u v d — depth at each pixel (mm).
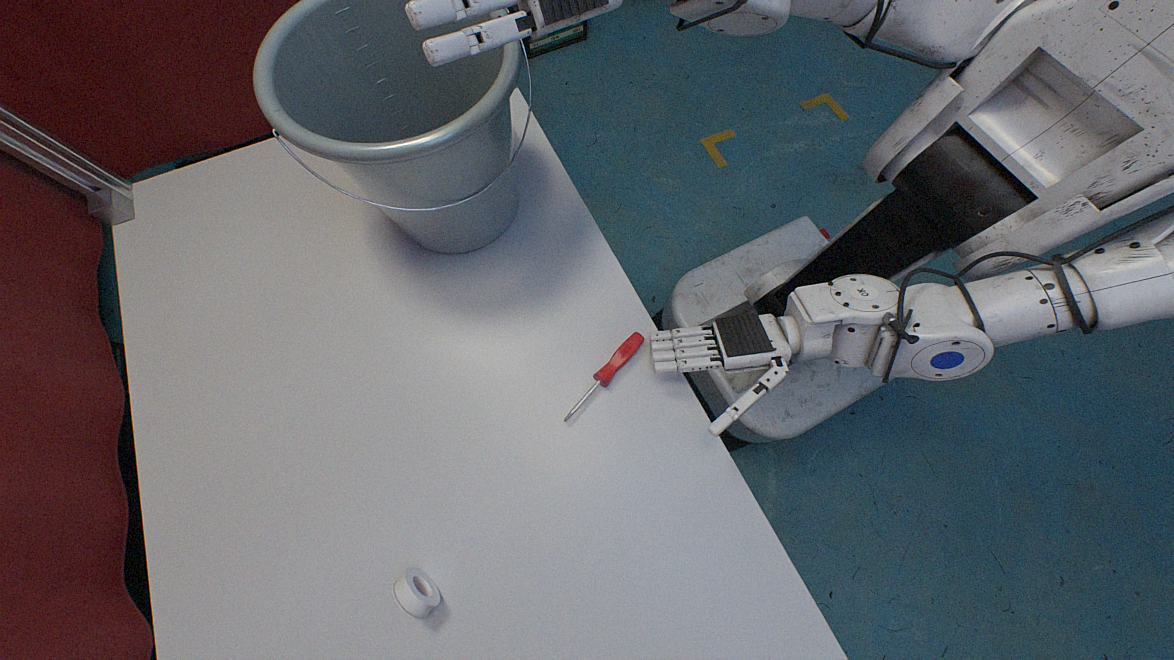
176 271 636
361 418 562
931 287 482
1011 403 1379
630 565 504
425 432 556
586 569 502
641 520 522
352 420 561
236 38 605
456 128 396
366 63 536
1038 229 408
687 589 496
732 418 468
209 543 507
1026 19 355
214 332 602
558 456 548
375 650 471
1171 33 291
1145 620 1166
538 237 665
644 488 535
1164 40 295
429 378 582
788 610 490
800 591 496
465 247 626
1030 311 411
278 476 535
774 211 1637
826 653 475
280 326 607
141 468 536
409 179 450
